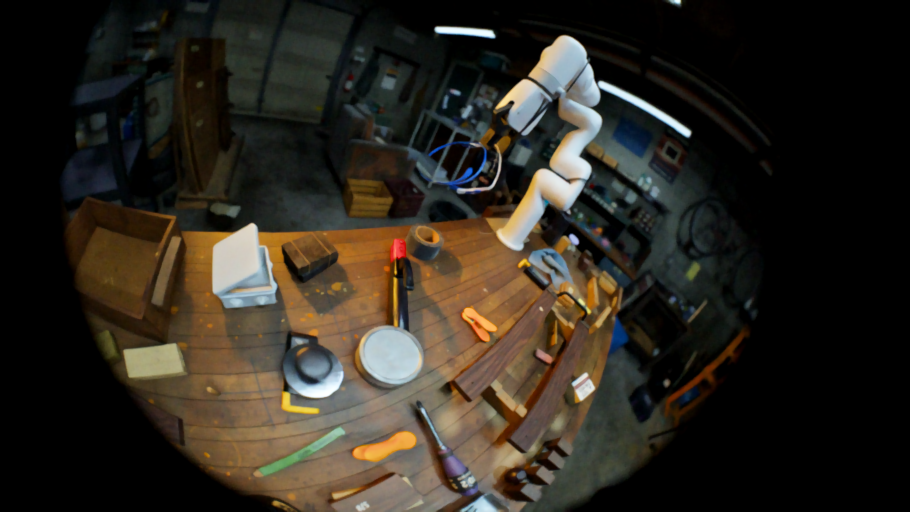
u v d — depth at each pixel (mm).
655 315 1307
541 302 479
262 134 2557
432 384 271
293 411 145
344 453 122
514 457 139
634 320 1462
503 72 2931
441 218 2243
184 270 225
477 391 236
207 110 1220
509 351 323
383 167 2226
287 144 2617
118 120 225
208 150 1322
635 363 1095
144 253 171
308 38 2782
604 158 2028
